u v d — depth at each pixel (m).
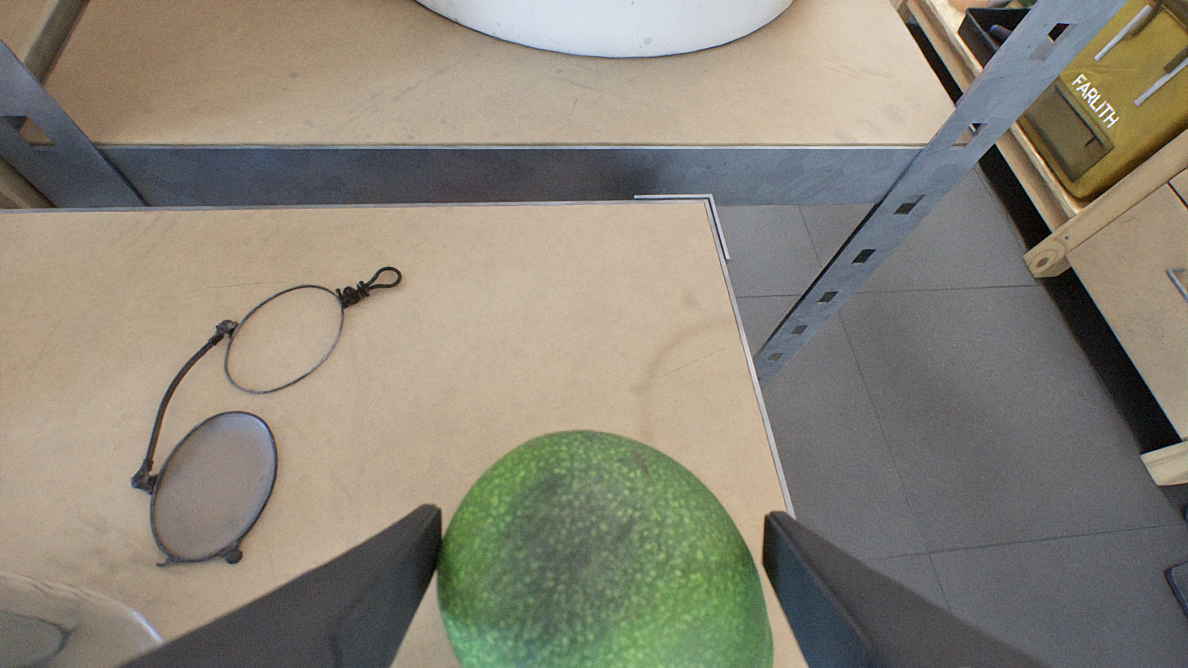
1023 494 1.164
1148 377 1.200
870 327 1.331
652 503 0.104
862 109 0.292
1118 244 1.246
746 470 0.189
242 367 0.188
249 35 0.270
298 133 0.242
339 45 0.273
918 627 0.076
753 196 0.301
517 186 0.274
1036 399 1.281
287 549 0.163
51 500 0.163
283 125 0.244
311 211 0.223
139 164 0.237
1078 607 1.063
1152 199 1.176
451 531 0.109
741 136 0.272
